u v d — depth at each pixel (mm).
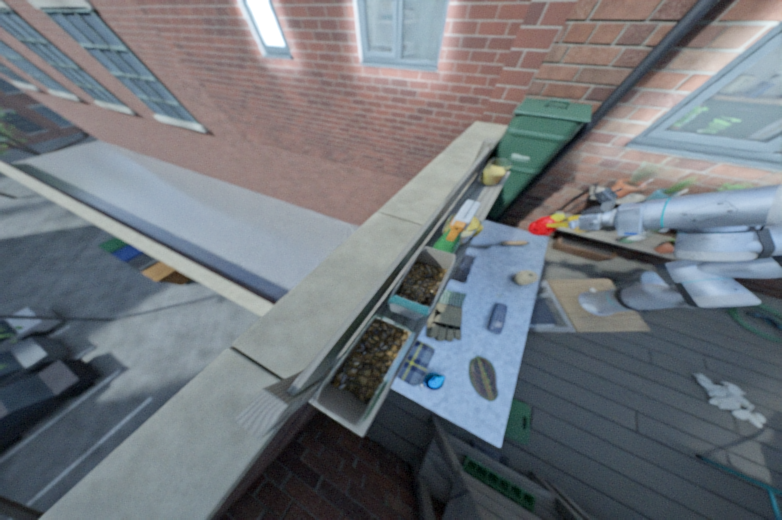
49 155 8426
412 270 328
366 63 1905
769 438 1076
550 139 1017
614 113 1045
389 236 668
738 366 1292
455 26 1469
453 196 506
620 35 837
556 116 927
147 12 2417
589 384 1232
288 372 419
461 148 1085
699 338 1402
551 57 965
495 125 1297
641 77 875
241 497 537
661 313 1517
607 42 863
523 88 1106
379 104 2233
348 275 571
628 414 1141
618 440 1072
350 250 630
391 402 1178
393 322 225
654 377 1255
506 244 888
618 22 812
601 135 1147
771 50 737
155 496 313
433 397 552
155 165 7867
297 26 1890
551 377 1256
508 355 618
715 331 1432
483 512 519
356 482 756
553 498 843
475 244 903
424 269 327
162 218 5874
